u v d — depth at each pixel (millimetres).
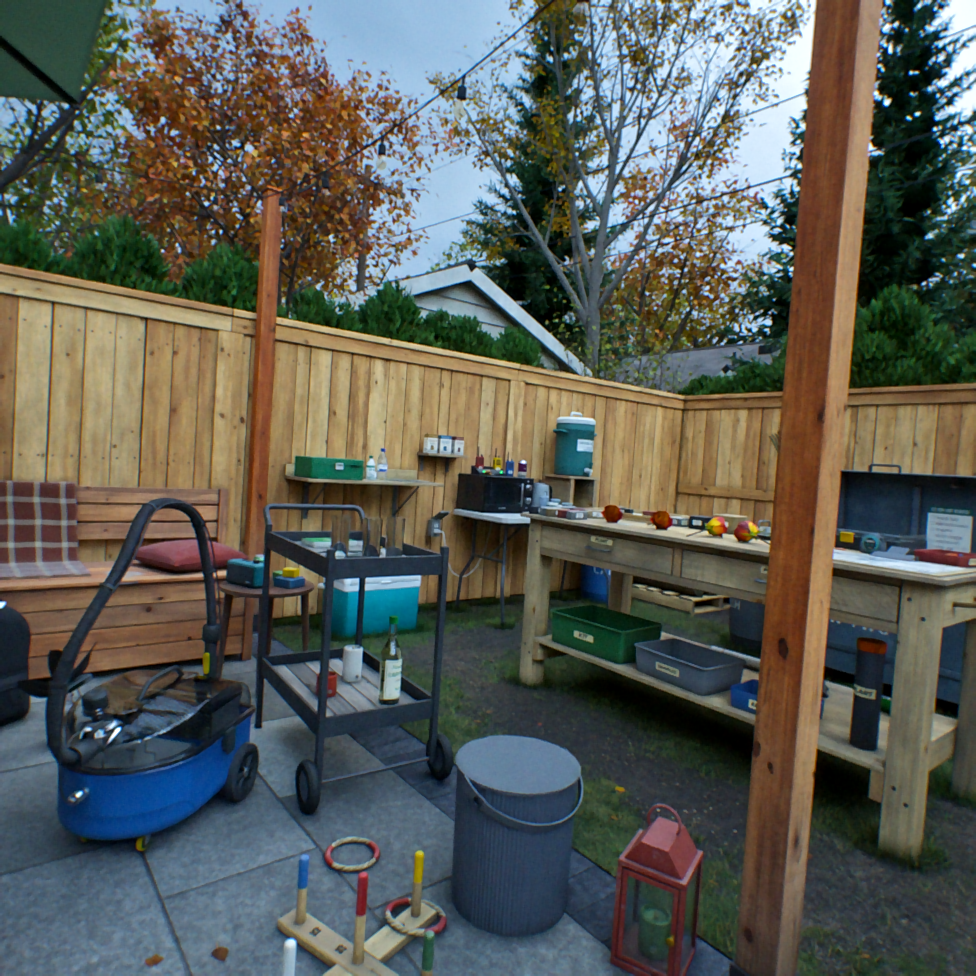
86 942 1410
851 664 3524
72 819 1655
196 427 3680
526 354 6474
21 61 1869
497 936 1511
